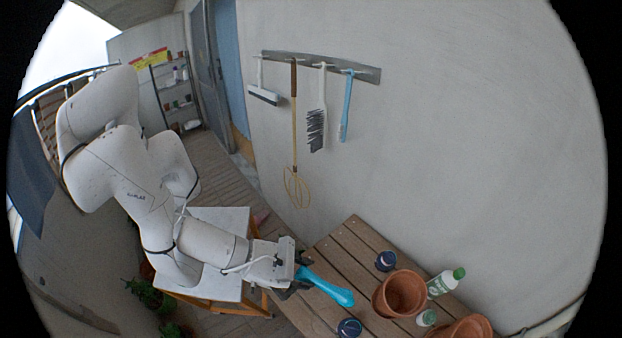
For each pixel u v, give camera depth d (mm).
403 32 260
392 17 255
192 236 272
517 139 175
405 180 441
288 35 499
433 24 204
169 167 328
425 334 329
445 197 361
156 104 2008
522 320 151
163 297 760
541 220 149
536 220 162
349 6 303
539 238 153
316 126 516
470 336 225
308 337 363
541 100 100
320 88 459
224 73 1951
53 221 212
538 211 156
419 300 341
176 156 328
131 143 161
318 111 499
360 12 296
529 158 161
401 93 344
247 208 705
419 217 447
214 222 650
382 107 400
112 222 824
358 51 366
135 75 174
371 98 411
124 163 154
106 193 144
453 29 180
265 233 1360
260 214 1455
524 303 165
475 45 166
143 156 186
